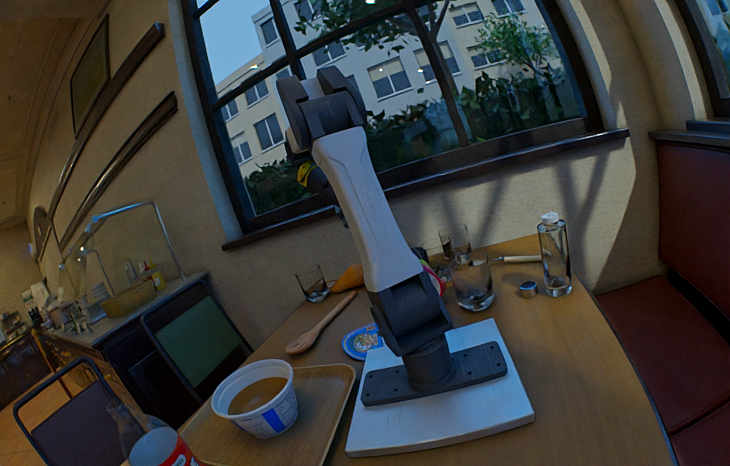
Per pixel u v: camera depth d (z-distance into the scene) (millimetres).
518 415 260
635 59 540
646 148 621
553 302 455
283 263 1142
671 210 561
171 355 774
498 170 813
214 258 1262
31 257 3341
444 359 347
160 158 1204
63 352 1596
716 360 281
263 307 1254
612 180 698
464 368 362
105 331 765
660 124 574
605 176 703
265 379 453
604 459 162
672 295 562
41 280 3509
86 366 1010
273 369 450
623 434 173
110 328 785
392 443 289
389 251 350
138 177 1304
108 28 1095
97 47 1162
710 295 377
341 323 686
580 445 195
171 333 813
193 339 877
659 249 667
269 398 445
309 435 352
